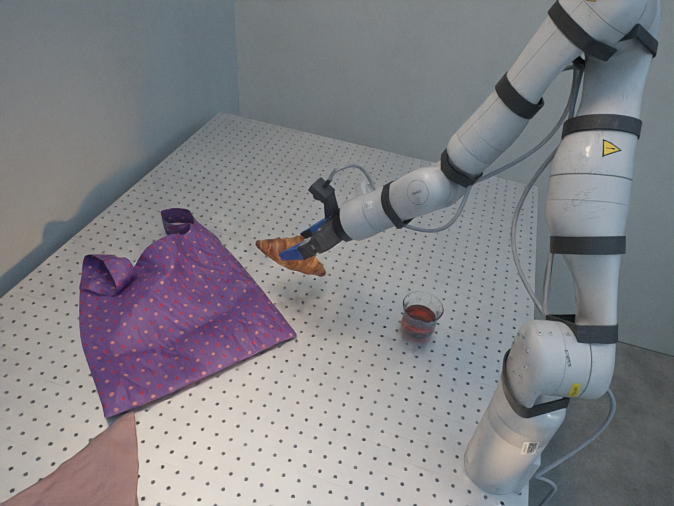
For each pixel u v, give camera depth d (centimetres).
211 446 81.1
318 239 89.8
